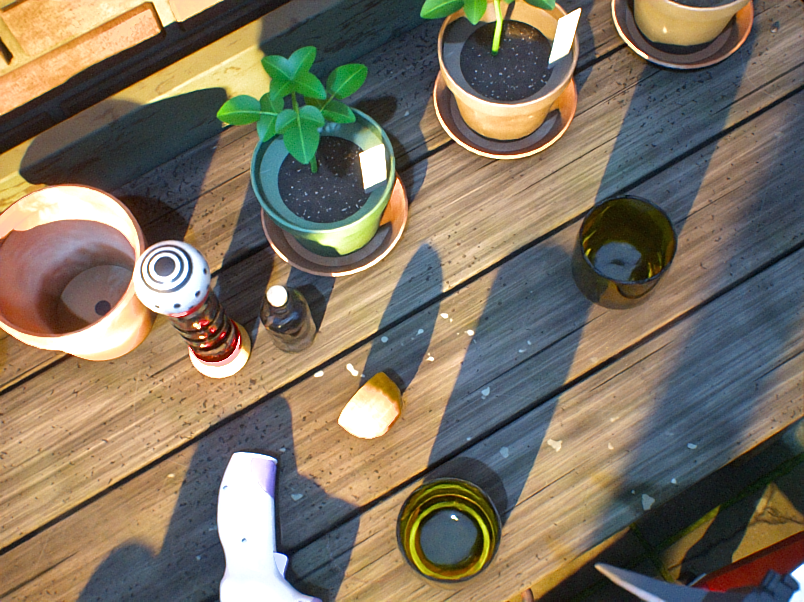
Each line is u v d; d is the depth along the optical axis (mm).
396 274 972
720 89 1017
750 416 916
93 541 906
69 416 943
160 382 949
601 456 910
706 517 1696
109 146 958
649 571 1672
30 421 943
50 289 955
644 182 990
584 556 1685
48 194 881
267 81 1005
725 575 1358
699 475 902
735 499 1703
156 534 906
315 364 948
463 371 939
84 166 963
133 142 972
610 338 943
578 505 898
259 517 879
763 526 1686
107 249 954
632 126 1009
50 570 900
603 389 929
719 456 906
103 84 1002
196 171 1014
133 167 1006
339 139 927
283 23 956
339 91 862
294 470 918
